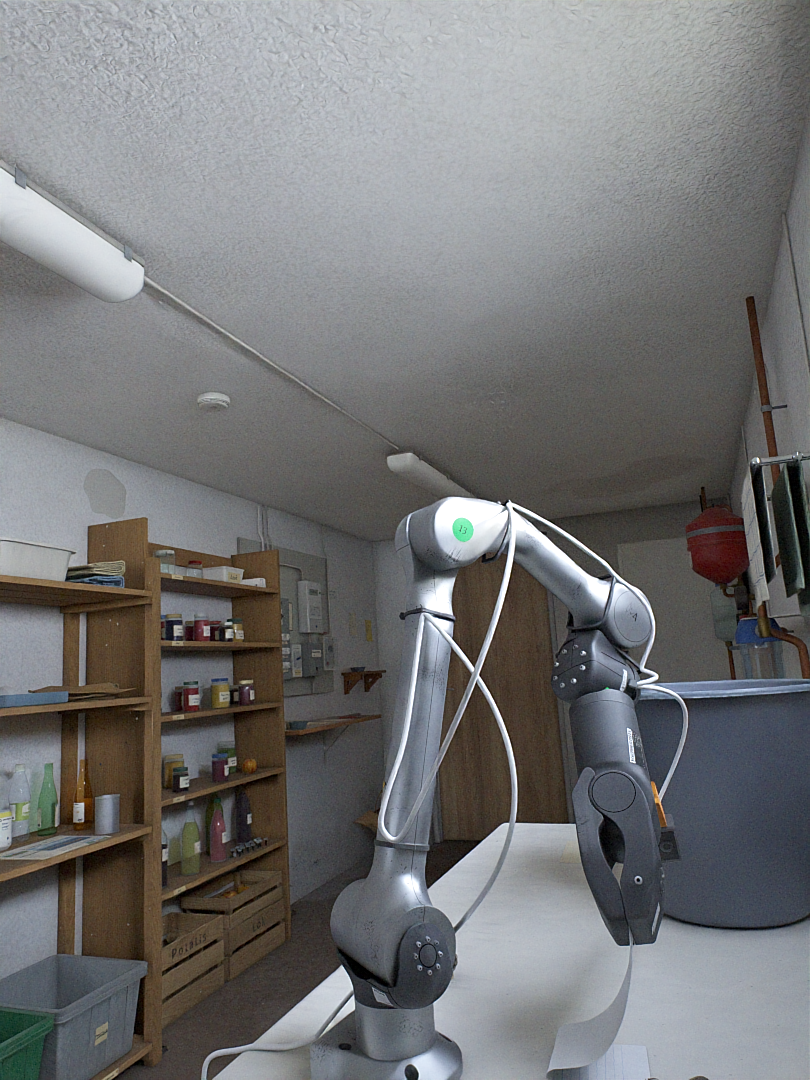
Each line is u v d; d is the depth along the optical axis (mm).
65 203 1478
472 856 1280
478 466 3625
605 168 1474
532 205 1578
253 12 1082
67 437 2842
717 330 2254
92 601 2643
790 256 1642
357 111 1284
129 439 2909
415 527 707
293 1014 726
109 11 1066
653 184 1534
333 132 1330
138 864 2609
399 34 1134
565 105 1300
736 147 1438
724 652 3992
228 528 3811
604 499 4568
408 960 572
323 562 4714
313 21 1103
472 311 2033
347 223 1600
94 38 1109
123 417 2668
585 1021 632
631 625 779
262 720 3596
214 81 1201
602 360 2425
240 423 2806
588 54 1194
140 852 2613
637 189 1547
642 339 2283
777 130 1398
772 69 1250
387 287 1878
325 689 4537
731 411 3030
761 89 1293
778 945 820
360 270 1790
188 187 1453
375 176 1454
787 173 1527
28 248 1442
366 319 2041
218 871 2978
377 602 5467
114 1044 2261
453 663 5309
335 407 2671
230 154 1369
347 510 4423
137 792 2652
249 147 1354
